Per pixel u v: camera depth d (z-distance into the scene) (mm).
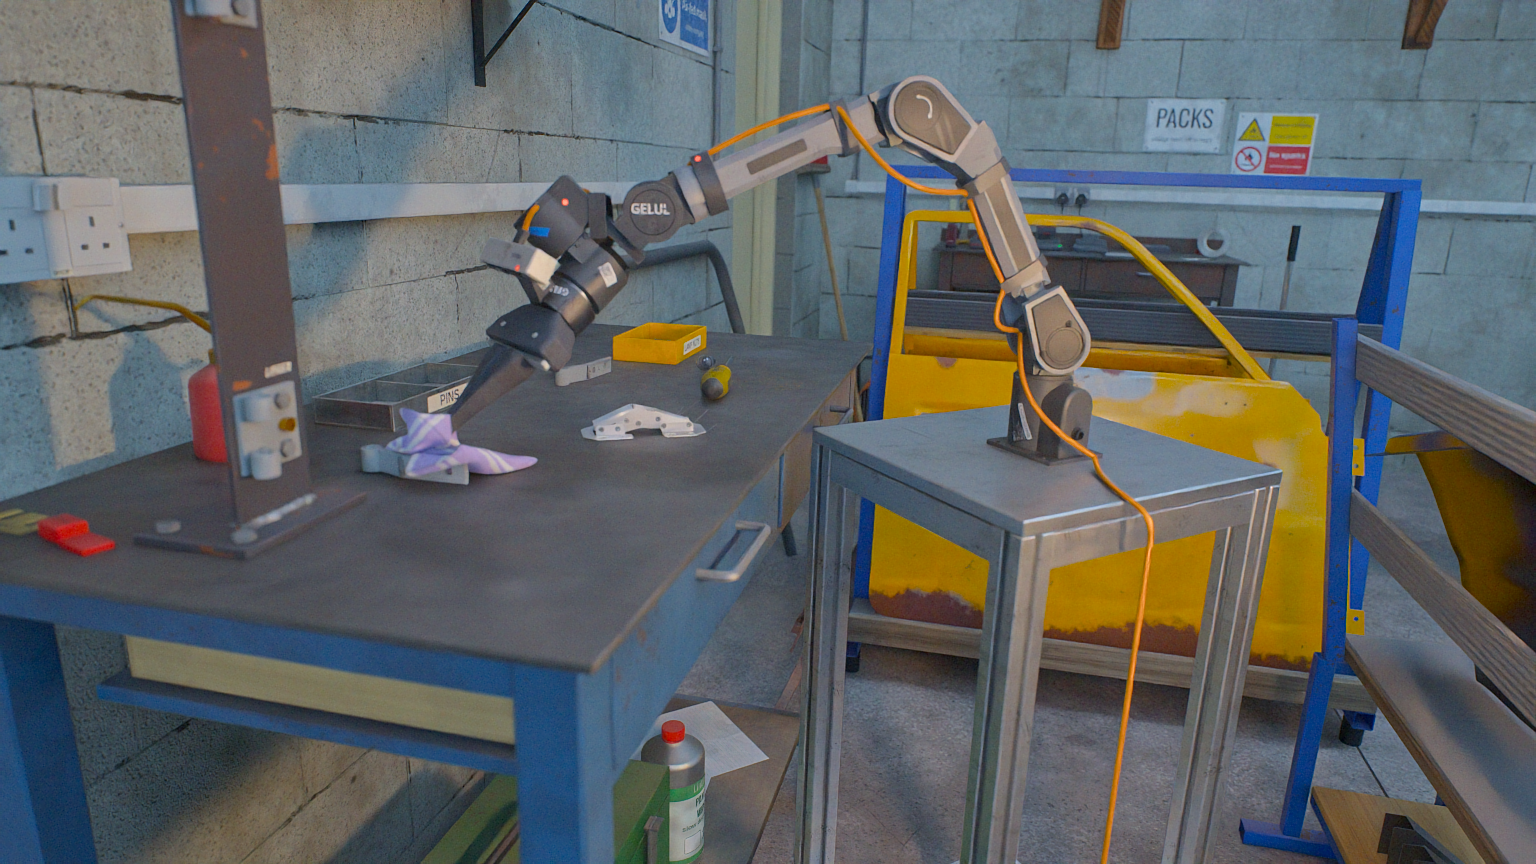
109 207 900
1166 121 4098
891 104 927
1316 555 2121
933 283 4505
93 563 688
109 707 1001
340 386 1308
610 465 950
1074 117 4183
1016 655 891
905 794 1926
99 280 946
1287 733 2182
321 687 754
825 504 1136
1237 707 1103
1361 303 2281
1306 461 2117
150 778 1061
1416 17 3760
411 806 1574
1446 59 3810
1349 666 1688
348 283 1305
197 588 653
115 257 911
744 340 1674
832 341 1691
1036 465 1020
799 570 2996
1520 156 3833
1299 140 3998
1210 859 1158
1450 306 4024
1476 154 3867
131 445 999
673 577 700
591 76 1976
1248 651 1085
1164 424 2181
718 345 1619
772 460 987
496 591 662
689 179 937
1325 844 1773
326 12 1215
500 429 1067
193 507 803
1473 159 3873
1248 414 2144
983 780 950
